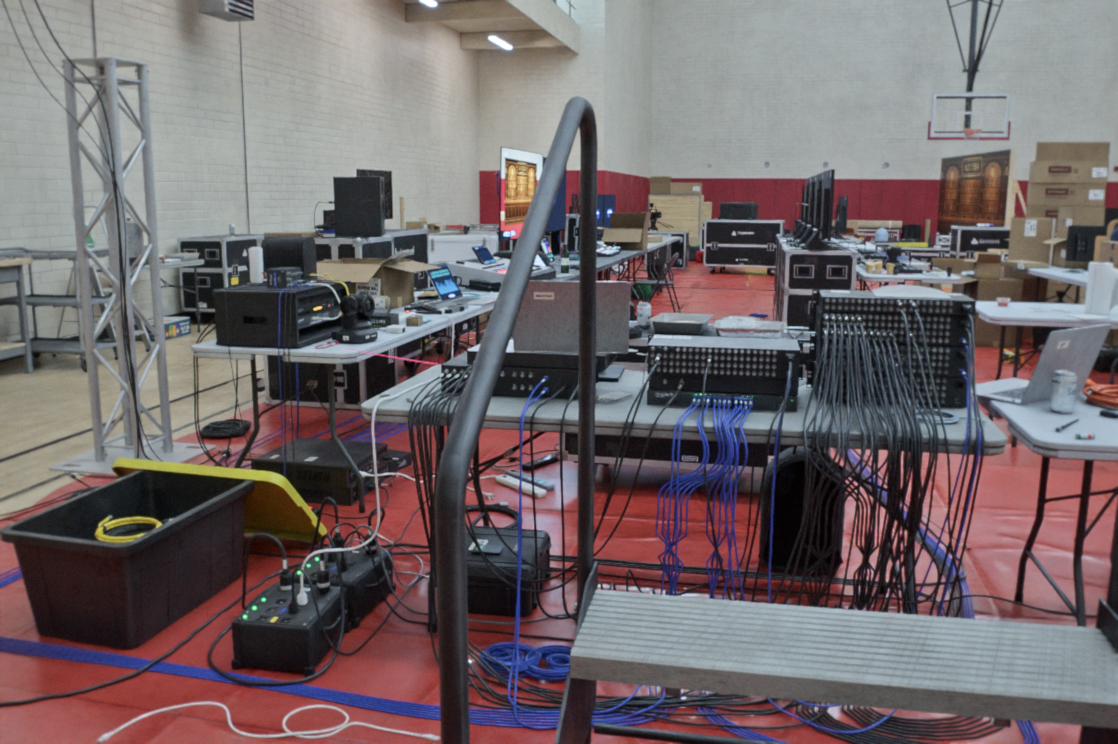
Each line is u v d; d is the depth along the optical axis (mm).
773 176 27052
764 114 26795
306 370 6028
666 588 3272
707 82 26982
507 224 8514
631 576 3376
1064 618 3009
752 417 2648
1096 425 2552
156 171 9666
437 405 2792
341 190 5986
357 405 5990
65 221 8410
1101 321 4843
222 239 9759
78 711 2446
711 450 4168
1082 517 2570
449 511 938
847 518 3985
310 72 12829
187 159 10183
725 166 27300
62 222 8373
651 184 21888
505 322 1104
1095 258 7459
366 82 14631
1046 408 2763
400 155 16133
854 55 25971
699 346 2740
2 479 4483
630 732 1845
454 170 18943
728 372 2726
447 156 18493
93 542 2693
